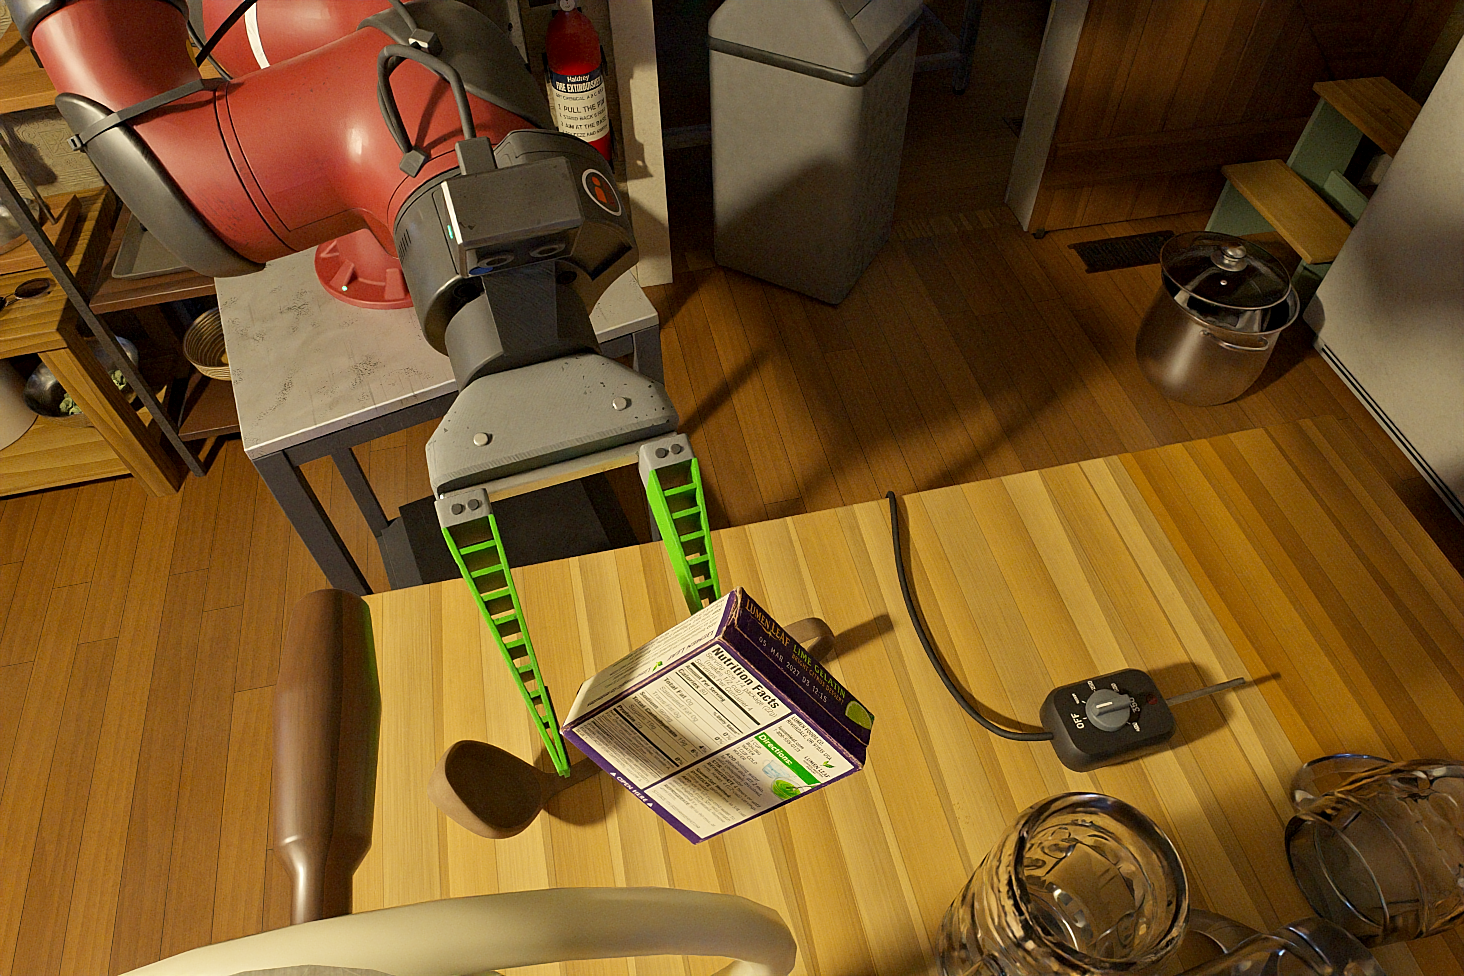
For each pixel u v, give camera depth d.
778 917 0.318
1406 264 1.838
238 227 0.422
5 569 1.874
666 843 0.650
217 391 1.994
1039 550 0.801
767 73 1.945
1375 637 0.743
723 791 0.330
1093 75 2.160
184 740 1.641
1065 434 2.078
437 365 0.938
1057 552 0.800
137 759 1.618
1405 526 0.812
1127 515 0.823
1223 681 0.721
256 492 1.996
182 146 0.401
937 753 0.689
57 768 1.606
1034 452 2.046
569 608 0.770
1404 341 1.879
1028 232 2.538
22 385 1.973
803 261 2.274
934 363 2.221
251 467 2.040
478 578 0.354
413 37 0.397
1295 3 2.112
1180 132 2.332
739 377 2.197
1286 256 2.475
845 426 2.098
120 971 1.398
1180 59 2.173
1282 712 0.704
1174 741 0.691
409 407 0.927
